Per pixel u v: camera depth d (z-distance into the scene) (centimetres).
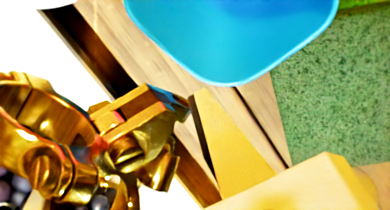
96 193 14.2
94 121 15.8
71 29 36.7
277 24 26.7
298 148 36.8
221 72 26.5
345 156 37.0
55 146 13.7
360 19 31.9
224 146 12.8
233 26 28.4
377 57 33.1
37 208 14.4
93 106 16.4
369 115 35.2
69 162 13.5
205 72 26.2
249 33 27.7
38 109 16.0
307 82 34.1
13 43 37.0
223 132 13.4
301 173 7.0
